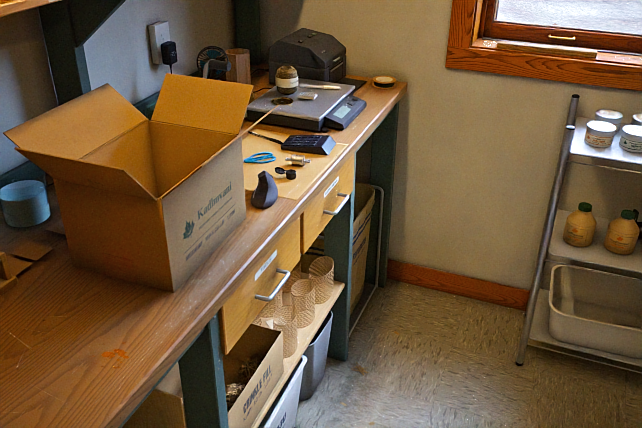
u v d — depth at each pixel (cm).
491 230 249.9
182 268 122.9
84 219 120.9
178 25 211.2
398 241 268.8
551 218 200.8
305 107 193.8
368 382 224.4
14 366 104.1
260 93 219.7
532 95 219.9
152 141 145.5
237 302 132.5
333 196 179.4
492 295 261.7
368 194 248.3
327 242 210.3
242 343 178.5
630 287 234.4
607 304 239.8
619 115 200.2
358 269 246.9
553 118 220.8
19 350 107.4
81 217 120.9
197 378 133.4
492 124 230.0
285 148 178.4
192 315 115.8
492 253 254.5
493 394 220.0
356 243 233.8
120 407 97.2
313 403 215.7
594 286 238.9
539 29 221.6
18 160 158.8
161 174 149.2
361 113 204.1
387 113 212.8
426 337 245.3
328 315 217.9
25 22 152.6
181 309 117.3
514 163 233.7
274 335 172.3
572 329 217.9
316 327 195.4
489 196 243.5
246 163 171.2
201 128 139.4
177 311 116.8
